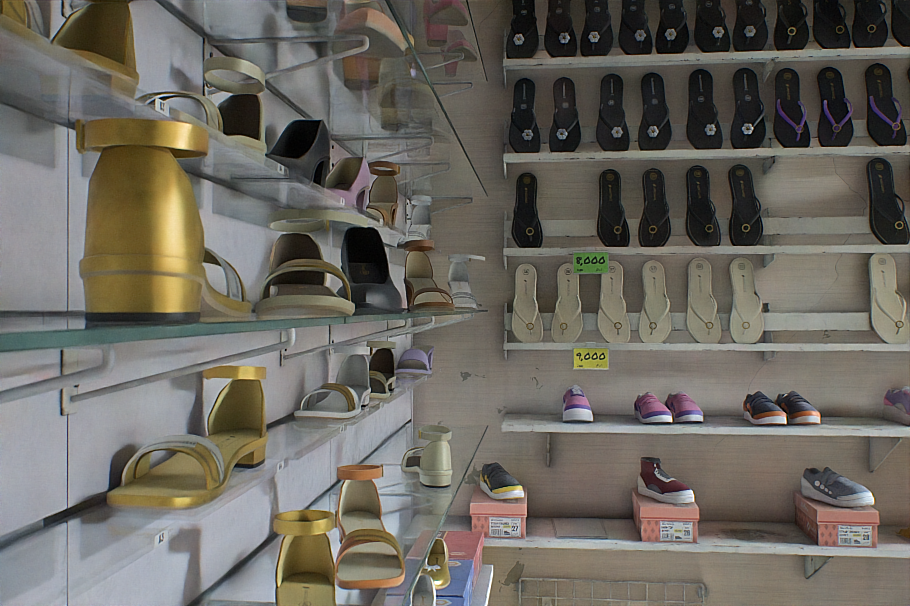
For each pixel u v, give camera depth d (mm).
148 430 824
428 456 1530
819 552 2097
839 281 2337
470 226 2440
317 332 1438
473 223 2440
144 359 816
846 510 2106
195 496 710
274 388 1208
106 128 409
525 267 2399
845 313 2278
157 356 843
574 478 2406
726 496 2364
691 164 2379
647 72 2393
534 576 2416
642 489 2284
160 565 849
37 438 643
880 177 2296
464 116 2444
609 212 2338
